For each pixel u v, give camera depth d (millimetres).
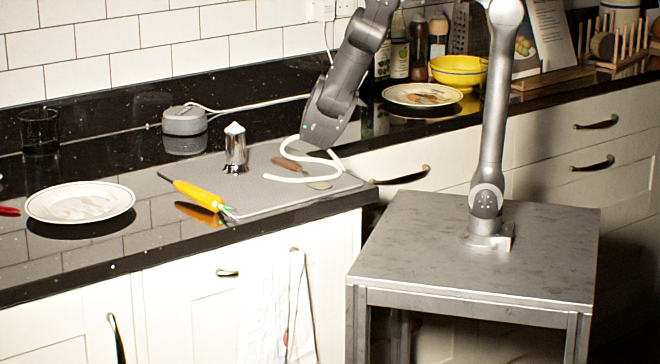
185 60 2312
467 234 1954
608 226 2902
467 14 2673
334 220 1918
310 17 2479
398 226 2036
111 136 2223
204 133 2241
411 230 2017
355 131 2253
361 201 1913
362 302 1834
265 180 1950
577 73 2690
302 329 1903
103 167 2033
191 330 1787
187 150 2132
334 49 2563
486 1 1817
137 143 2176
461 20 2694
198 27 2308
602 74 2738
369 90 2574
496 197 1883
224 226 1749
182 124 2210
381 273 1833
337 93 1892
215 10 2322
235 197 1866
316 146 1952
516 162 2569
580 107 2665
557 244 1951
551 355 3004
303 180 1927
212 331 1826
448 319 2584
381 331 2445
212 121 2325
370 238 1980
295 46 2488
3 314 1555
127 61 2224
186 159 2078
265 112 2392
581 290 1765
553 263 1870
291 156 2037
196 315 1794
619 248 2970
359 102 2471
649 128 2899
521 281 1800
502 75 1832
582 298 1736
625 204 2924
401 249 1931
